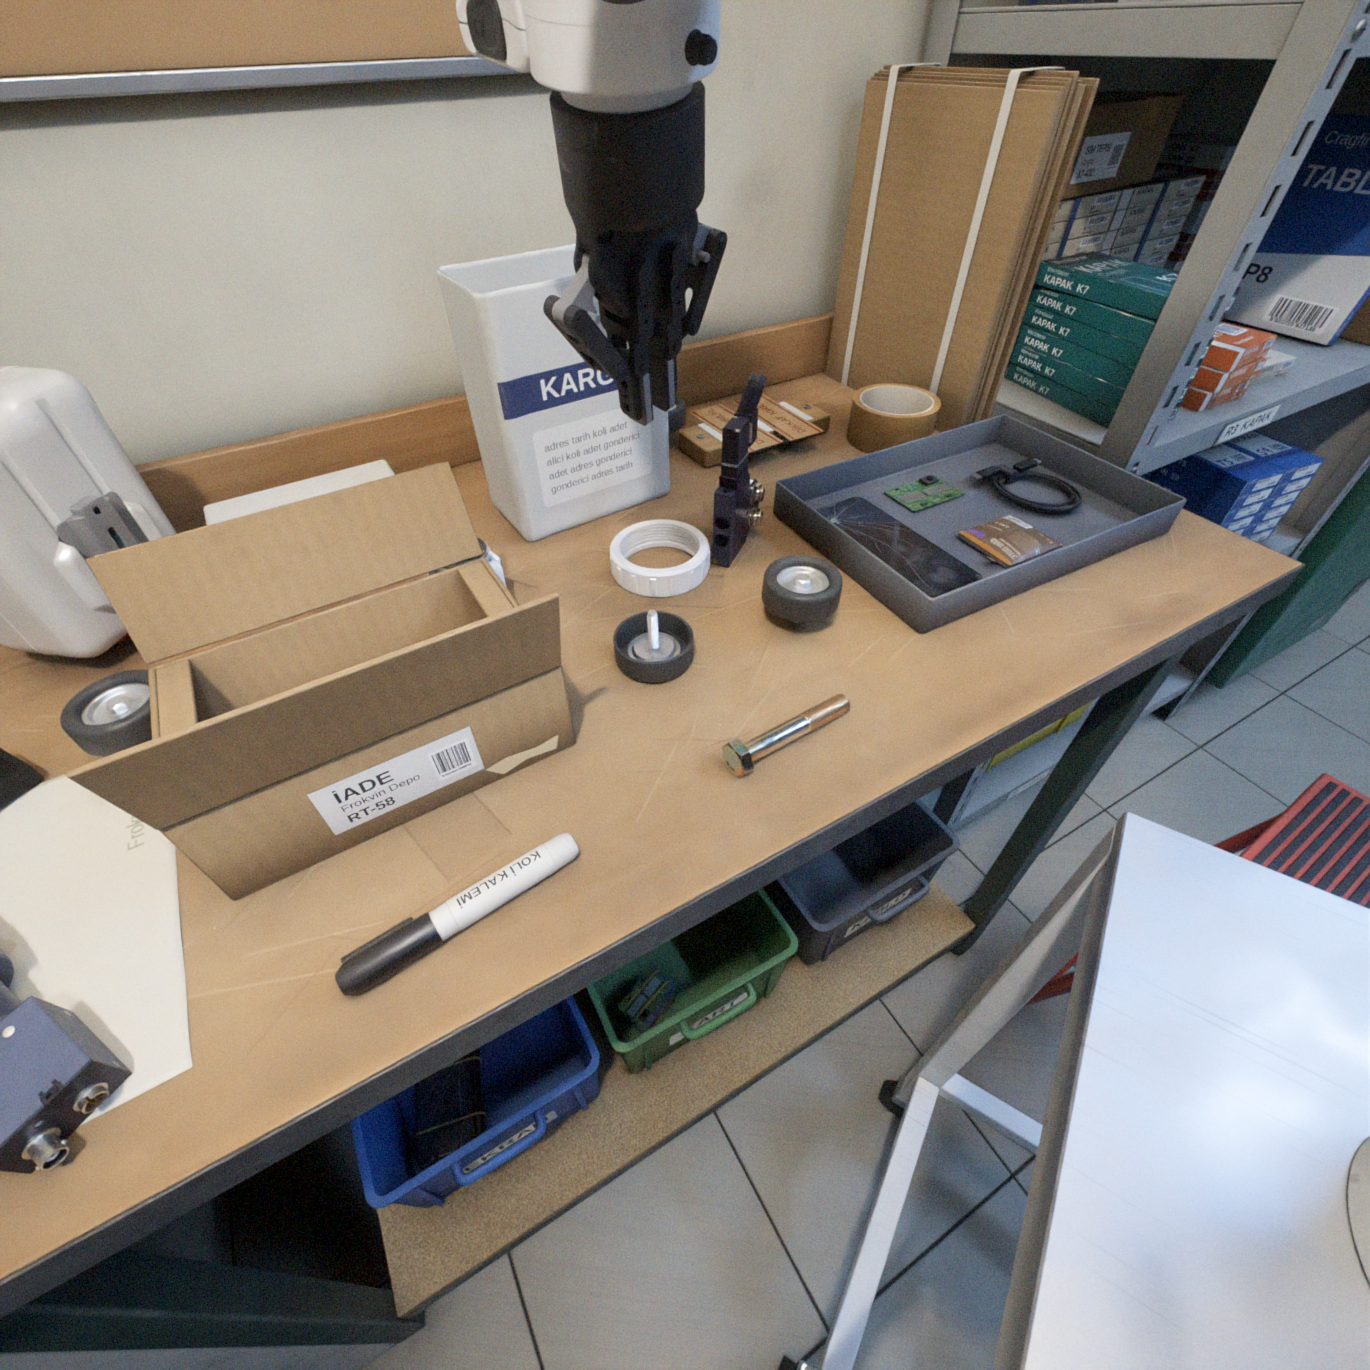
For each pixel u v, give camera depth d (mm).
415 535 451
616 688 483
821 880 1140
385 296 627
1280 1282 299
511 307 490
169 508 622
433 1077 899
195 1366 517
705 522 641
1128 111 749
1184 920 418
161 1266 440
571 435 579
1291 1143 335
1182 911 422
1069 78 546
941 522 626
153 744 270
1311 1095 349
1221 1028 373
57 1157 281
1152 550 591
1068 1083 364
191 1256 910
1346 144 844
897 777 421
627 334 394
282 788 341
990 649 504
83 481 459
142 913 366
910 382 778
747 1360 828
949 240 671
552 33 273
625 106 295
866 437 724
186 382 593
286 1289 572
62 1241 267
